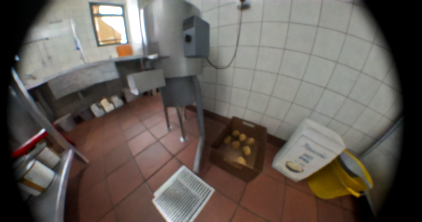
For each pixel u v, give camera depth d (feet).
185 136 2.403
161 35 0.926
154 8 0.670
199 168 1.546
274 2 0.664
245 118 2.310
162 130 2.638
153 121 3.056
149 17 0.753
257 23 1.044
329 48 0.547
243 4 0.884
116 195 0.999
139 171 1.497
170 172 1.559
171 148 2.072
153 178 1.415
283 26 0.833
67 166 0.674
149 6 0.648
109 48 3.337
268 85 1.561
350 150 0.708
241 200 1.131
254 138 2.258
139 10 2.437
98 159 1.503
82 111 2.706
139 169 1.531
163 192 1.219
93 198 0.797
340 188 0.471
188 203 1.113
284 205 0.917
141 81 1.044
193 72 1.476
